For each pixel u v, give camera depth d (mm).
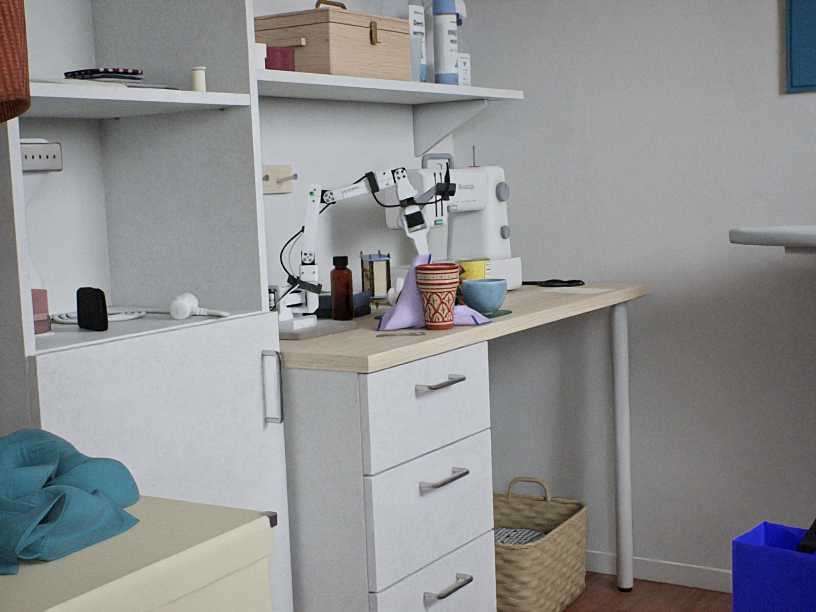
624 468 2896
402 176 2165
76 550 1049
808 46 2652
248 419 1899
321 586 1992
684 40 2816
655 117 2876
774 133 2728
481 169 2750
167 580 1019
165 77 2009
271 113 2544
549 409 3119
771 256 2763
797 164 2708
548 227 3062
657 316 2930
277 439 1962
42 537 1024
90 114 1974
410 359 1979
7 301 1556
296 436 1985
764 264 2774
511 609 2666
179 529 1107
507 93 2910
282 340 2103
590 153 2977
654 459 2976
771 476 2821
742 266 2802
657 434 2964
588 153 2979
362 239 2840
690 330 2888
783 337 2769
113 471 1152
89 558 1031
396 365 1974
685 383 2910
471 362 2176
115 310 1988
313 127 2669
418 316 2181
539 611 2688
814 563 1907
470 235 2786
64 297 2046
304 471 1984
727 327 2838
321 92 2480
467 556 2180
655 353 2943
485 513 2234
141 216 2075
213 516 1146
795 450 2783
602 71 2935
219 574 1079
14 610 910
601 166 2965
